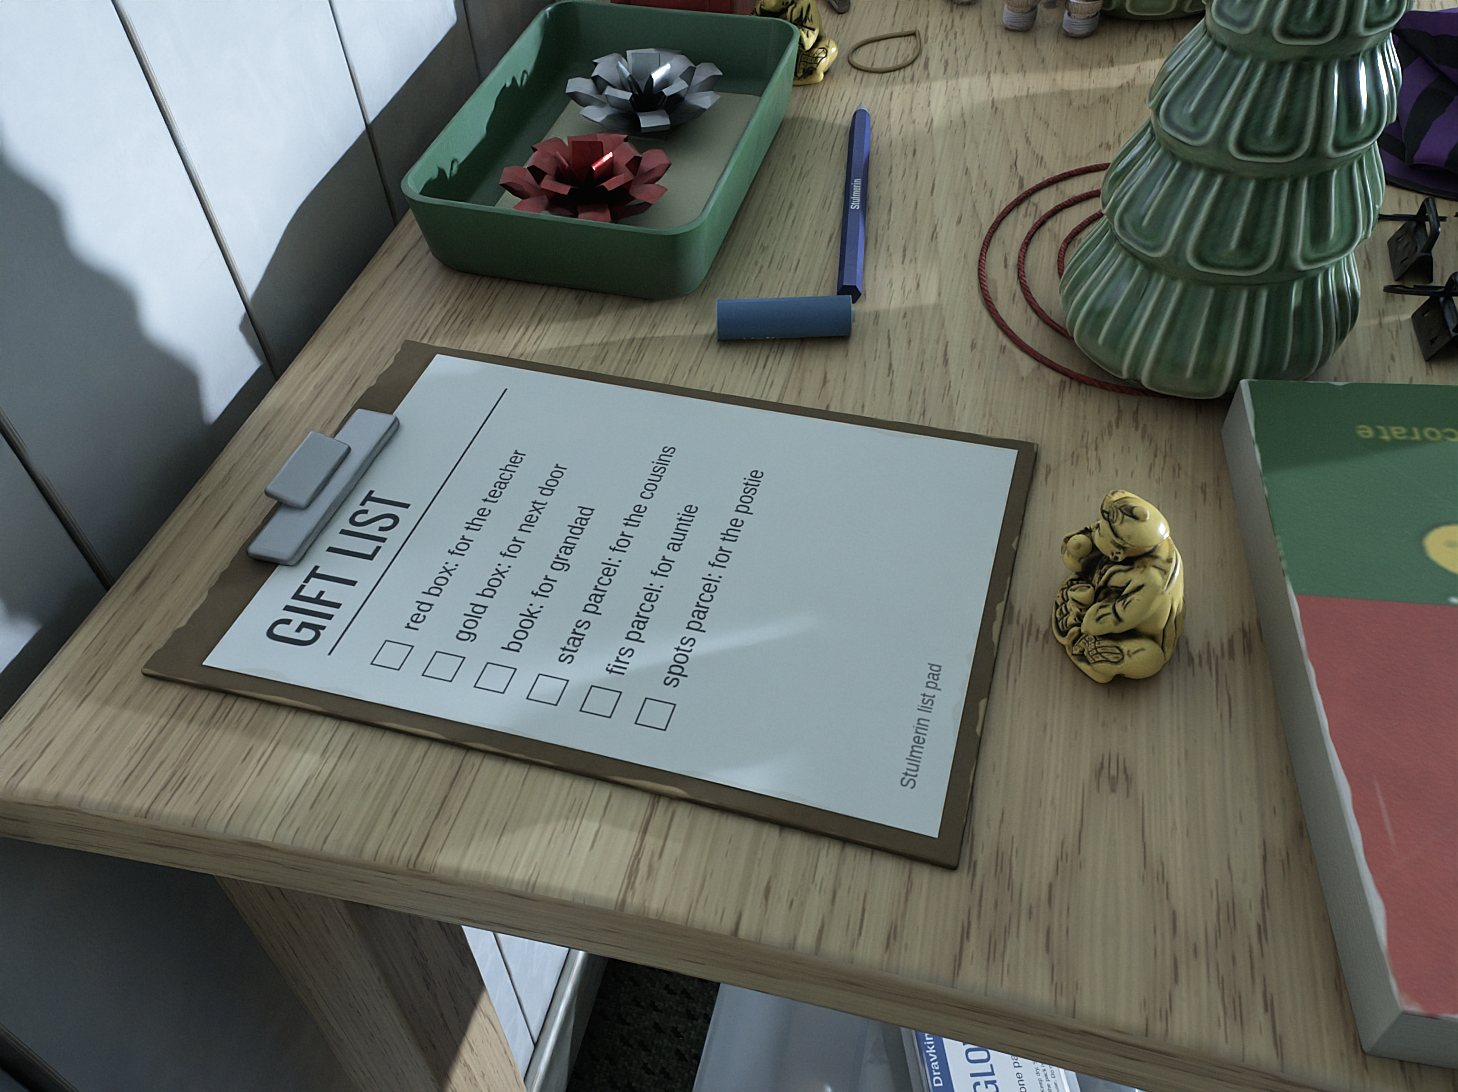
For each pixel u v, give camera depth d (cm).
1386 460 35.7
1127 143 39.5
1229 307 38.1
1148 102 37.5
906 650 34.1
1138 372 39.9
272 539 37.4
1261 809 30.8
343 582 36.8
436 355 44.2
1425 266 44.8
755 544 37.1
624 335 45.2
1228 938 28.6
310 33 45.5
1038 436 40.4
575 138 49.0
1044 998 27.7
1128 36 58.7
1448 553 33.3
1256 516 35.7
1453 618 31.8
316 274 47.8
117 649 35.8
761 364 43.7
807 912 29.3
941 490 38.4
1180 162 36.8
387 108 51.3
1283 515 34.5
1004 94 55.9
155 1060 46.2
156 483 40.6
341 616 35.9
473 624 35.4
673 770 31.7
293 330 46.8
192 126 40.0
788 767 31.6
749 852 30.4
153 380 39.7
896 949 28.6
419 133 54.2
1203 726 32.4
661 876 30.0
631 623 35.2
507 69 52.8
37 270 34.8
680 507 38.4
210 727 33.8
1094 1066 28.7
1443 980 25.6
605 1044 102.8
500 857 30.6
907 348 43.9
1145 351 39.4
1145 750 32.0
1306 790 30.5
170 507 41.4
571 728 32.8
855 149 51.8
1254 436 36.7
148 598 37.1
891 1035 97.6
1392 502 34.6
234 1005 50.7
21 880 38.0
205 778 32.7
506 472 39.8
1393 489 34.9
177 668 34.9
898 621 34.8
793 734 32.3
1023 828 30.6
